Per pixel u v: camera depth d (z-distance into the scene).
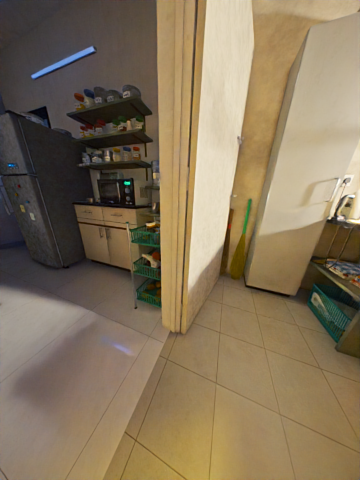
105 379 0.699
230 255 1.671
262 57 1.077
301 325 1.049
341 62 0.782
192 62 0.482
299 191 1.026
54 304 1.157
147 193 1.464
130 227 1.387
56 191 1.475
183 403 0.628
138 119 1.309
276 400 0.648
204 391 0.669
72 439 0.525
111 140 1.401
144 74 1.246
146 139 1.343
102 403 0.618
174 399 0.639
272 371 0.758
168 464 0.483
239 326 1.021
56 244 1.557
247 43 0.806
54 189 1.456
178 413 0.598
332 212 1.210
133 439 0.530
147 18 1.115
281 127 1.032
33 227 1.517
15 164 1.276
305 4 0.932
